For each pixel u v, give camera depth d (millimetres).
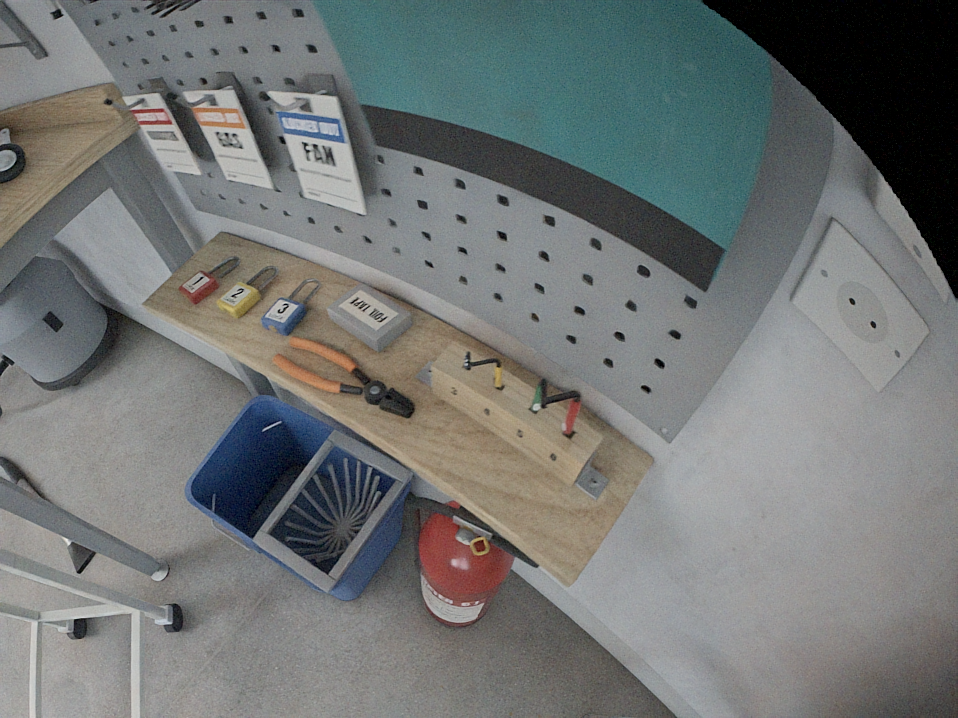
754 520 339
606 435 427
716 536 411
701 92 60
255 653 1188
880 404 130
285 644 1172
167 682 1237
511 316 383
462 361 429
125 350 1489
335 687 1124
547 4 65
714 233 134
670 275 213
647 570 593
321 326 534
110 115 400
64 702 1315
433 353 491
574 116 132
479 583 697
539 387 361
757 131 55
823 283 114
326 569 1169
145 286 1097
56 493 1452
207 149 405
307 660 1151
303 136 288
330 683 1128
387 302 492
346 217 405
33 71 351
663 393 311
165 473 1346
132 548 1140
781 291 155
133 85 325
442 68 148
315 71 230
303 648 1159
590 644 983
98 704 1283
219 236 614
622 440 421
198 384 1374
